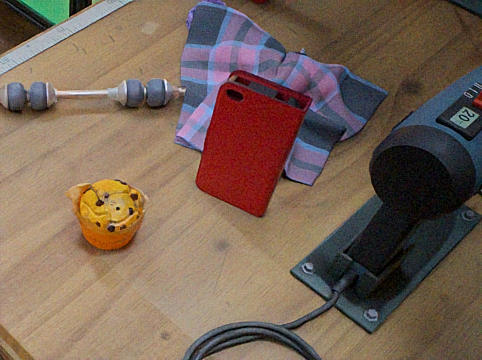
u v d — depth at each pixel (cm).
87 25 89.8
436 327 64.0
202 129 77.8
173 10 92.0
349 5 92.9
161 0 93.3
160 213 71.7
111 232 65.3
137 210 65.9
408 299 65.8
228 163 68.1
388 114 80.6
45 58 86.1
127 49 87.2
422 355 62.3
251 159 66.0
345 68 84.2
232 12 86.4
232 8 86.9
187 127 77.7
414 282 66.3
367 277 62.7
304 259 67.8
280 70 77.9
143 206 67.9
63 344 62.7
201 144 76.5
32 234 70.0
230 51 82.9
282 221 71.2
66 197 72.9
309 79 78.0
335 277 66.1
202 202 72.6
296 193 73.4
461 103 49.9
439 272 67.6
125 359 61.9
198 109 78.9
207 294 65.9
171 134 78.4
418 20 91.1
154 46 87.6
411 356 62.2
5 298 65.5
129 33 89.1
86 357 62.0
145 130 78.8
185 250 69.0
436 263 67.6
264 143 63.6
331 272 66.1
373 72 85.0
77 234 70.0
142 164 75.7
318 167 75.3
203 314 64.7
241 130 64.0
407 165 50.4
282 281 66.9
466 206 71.9
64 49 87.1
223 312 64.8
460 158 48.0
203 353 60.8
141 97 79.0
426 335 63.5
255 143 64.2
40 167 75.3
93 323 64.0
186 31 89.4
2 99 78.6
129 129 78.9
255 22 90.6
